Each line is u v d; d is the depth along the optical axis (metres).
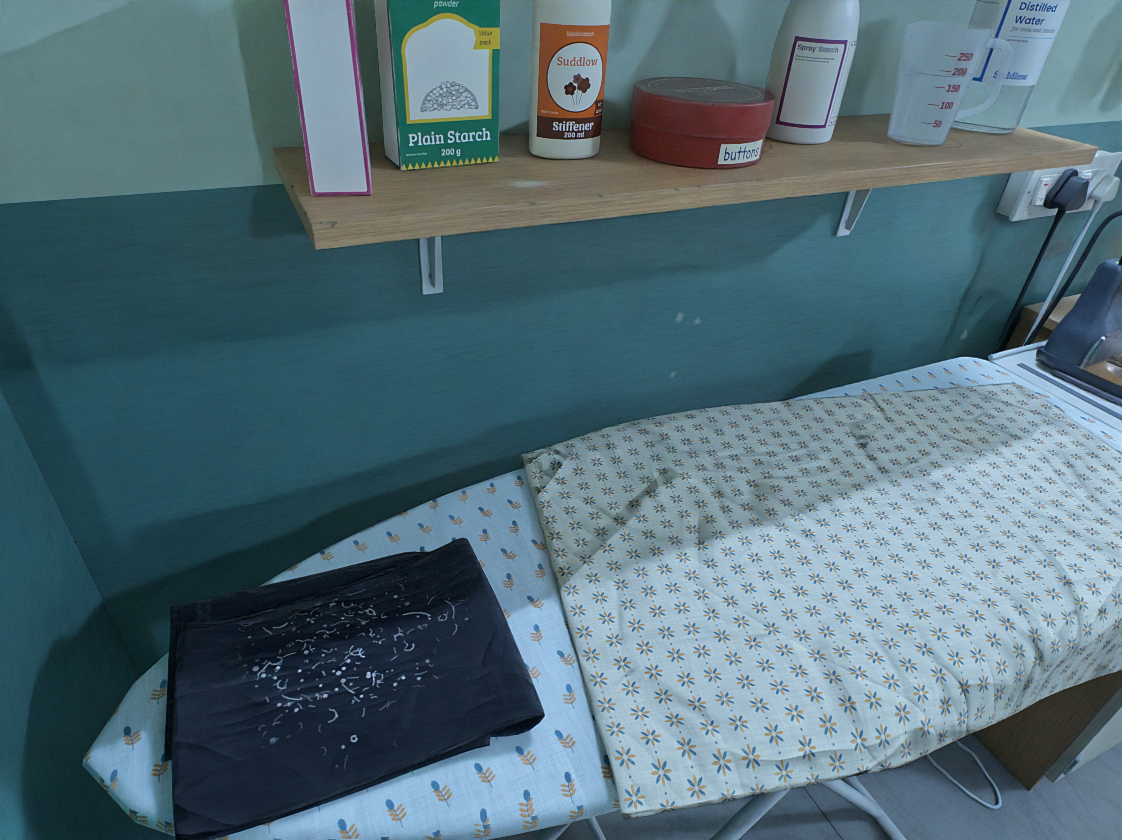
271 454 0.744
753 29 0.714
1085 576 0.634
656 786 0.460
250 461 0.738
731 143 0.592
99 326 0.604
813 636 0.570
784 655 0.552
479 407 0.829
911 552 0.656
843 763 0.498
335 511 0.822
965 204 1.005
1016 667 0.573
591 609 0.580
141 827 0.709
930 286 1.076
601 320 0.836
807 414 0.840
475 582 0.565
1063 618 0.602
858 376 1.125
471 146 0.565
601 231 0.768
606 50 0.569
